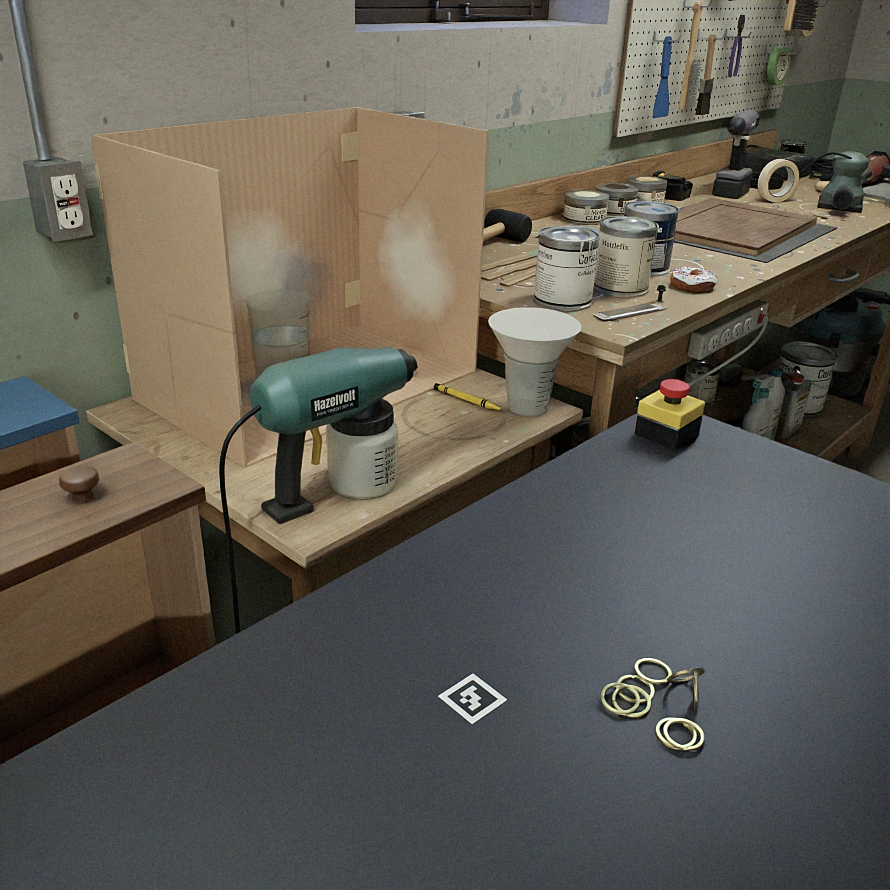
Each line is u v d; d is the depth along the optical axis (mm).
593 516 1067
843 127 3274
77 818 671
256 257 1530
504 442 1364
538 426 1415
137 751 729
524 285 1667
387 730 758
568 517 1063
